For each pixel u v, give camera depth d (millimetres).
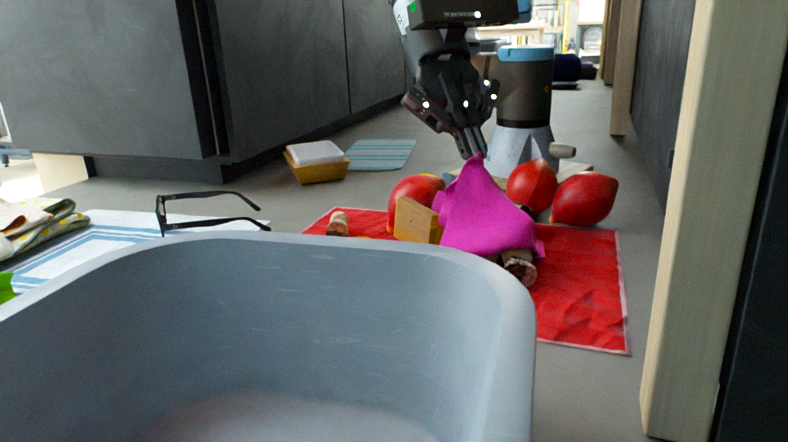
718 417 322
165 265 381
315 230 716
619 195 803
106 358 347
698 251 290
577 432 354
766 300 285
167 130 858
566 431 356
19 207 732
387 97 1516
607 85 1979
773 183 265
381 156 1080
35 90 926
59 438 310
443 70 597
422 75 595
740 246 282
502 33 5395
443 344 342
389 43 1498
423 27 545
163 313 380
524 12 683
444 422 339
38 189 3215
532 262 597
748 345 297
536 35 5283
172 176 973
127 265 365
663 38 714
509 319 268
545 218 725
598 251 617
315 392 389
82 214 756
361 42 1316
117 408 350
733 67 256
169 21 787
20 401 292
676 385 321
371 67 1389
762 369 298
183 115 837
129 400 359
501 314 274
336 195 859
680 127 297
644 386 351
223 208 821
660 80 709
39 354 305
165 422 374
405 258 352
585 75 2201
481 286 314
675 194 295
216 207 827
